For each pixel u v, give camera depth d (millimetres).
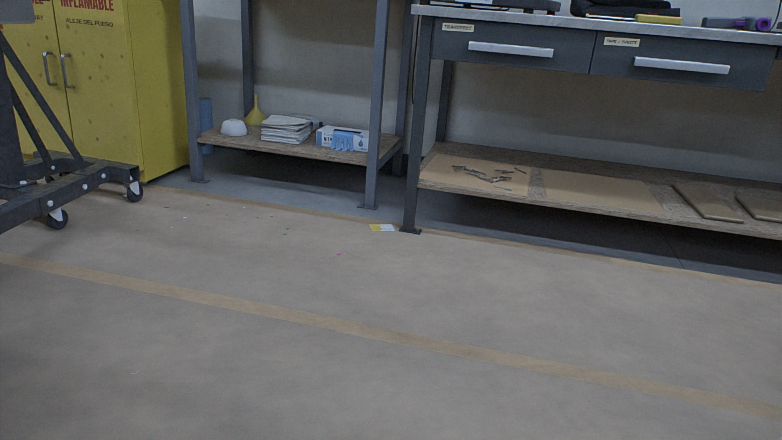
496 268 1810
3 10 433
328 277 1664
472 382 1248
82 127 2182
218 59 2757
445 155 2348
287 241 1883
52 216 1791
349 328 1414
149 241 1801
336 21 2554
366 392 1189
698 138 2377
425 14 1716
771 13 2154
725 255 2065
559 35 1667
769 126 2297
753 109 2288
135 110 2112
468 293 1637
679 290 1762
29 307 1393
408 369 1275
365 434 1074
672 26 1573
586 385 1270
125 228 1882
